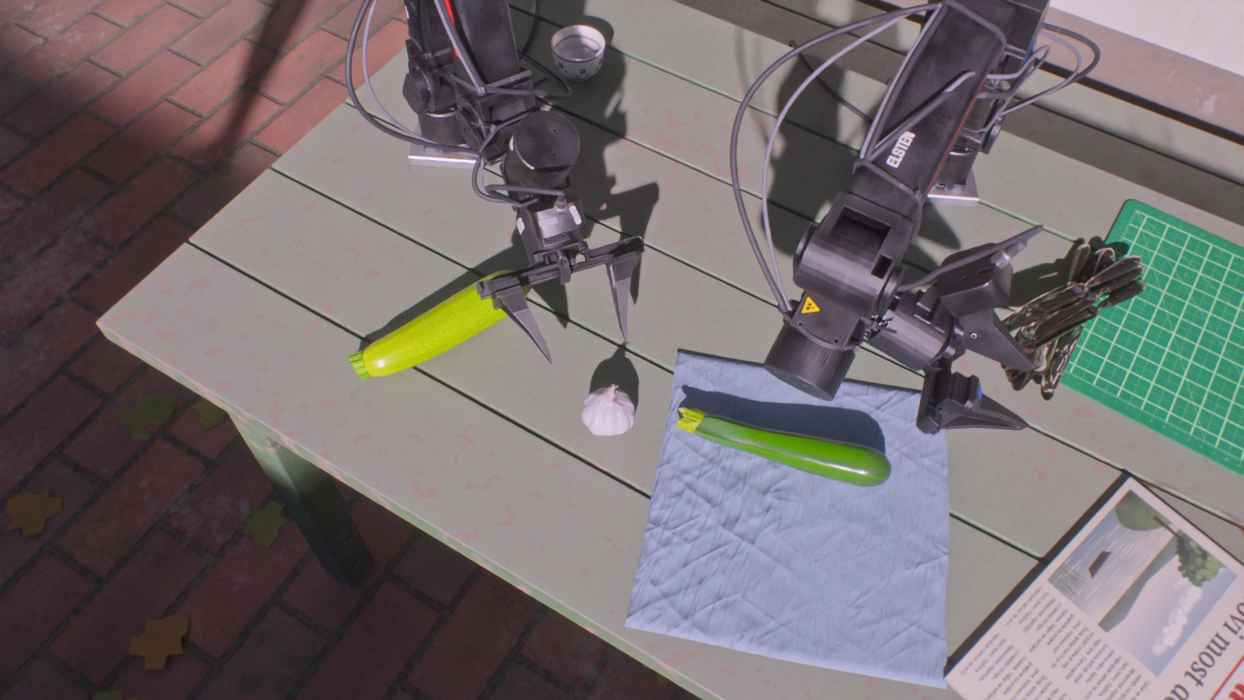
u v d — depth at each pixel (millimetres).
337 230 1095
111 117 2235
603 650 1586
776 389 992
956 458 956
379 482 923
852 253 690
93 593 1612
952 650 849
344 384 982
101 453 1756
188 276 1052
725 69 1267
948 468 949
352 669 1557
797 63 1278
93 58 2346
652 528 903
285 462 1262
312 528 1438
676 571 880
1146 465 958
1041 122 1681
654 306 1048
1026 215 1139
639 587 871
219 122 2236
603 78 1250
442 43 1001
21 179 2121
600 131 1196
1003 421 795
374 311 1034
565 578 875
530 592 889
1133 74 1940
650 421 969
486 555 885
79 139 2193
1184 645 850
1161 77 1915
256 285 1048
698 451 949
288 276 1056
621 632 850
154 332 1010
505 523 903
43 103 2254
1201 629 859
